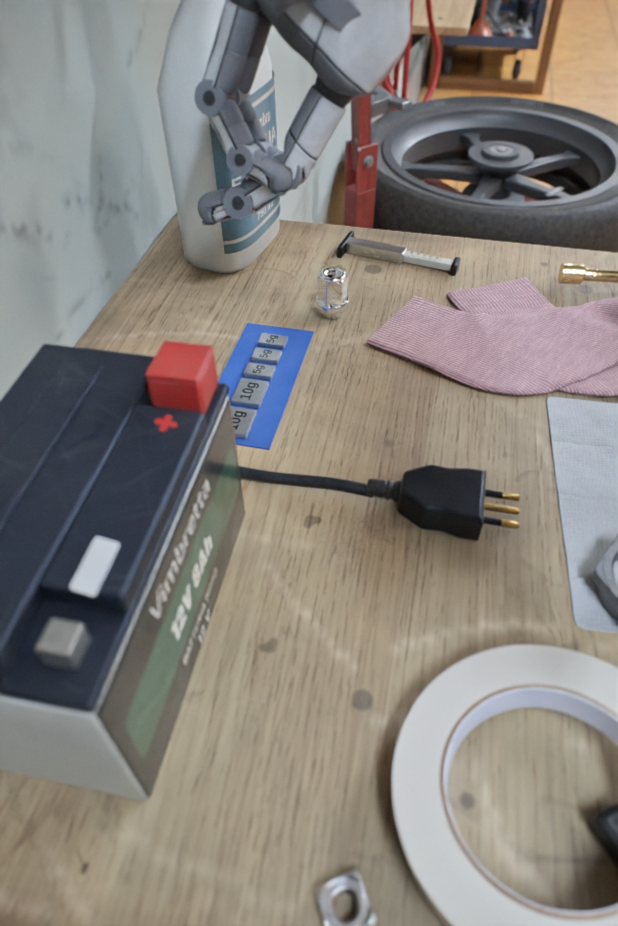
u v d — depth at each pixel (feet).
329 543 1.139
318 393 1.406
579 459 1.260
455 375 1.420
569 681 0.876
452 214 3.636
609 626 1.020
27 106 1.261
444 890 0.732
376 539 1.143
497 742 0.907
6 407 0.879
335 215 4.566
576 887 0.790
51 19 1.290
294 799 0.861
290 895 0.789
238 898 0.788
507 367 1.422
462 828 0.835
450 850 0.759
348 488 1.185
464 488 1.133
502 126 4.679
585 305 1.587
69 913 0.780
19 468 0.796
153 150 1.791
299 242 1.841
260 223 1.713
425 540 1.140
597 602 1.049
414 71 8.364
